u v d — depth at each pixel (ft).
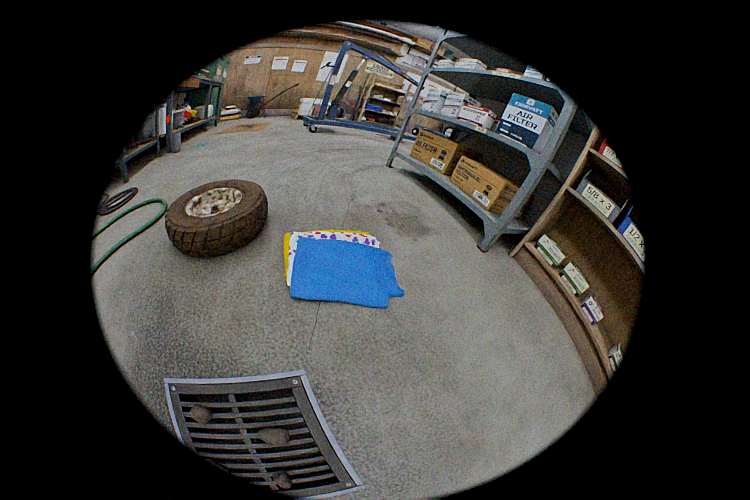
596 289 1.760
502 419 0.914
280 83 8.677
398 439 0.795
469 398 1.062
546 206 2.517
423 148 3.432
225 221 1.278
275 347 1.088
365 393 1.011
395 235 2.218
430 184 3.957
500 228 2.173
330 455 0.648
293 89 9.546
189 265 1.275
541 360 1.386
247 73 6.745
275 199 2.211
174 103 3.480
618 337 1.202
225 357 0.923
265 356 1.024
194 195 1.441
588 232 1.845
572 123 1.231
